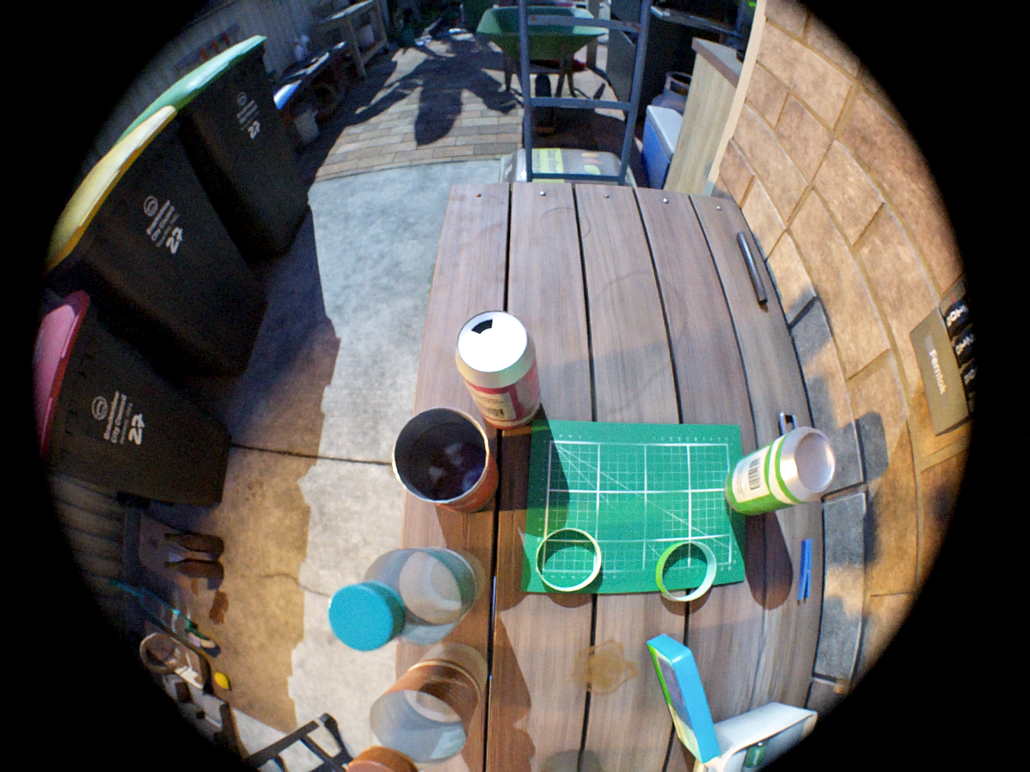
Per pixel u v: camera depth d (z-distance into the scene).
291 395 1.306
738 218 0.521
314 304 1.479
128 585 0.847
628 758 0.231
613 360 0.428
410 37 2.982
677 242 0.500
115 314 0.777
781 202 0.409
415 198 1.709
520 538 0.354
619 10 1.487
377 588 0.148
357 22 2.863
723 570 0.314
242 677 0.828
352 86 2.568
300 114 1.919
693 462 0.367
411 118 2.108
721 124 0.750
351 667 0.889
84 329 0.507
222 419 1.282
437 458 0.391
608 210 0.531
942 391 0.134
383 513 1.113
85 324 0.509
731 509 0.341
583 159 1.435
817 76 0.236
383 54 2.960
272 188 1.375
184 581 0.961
